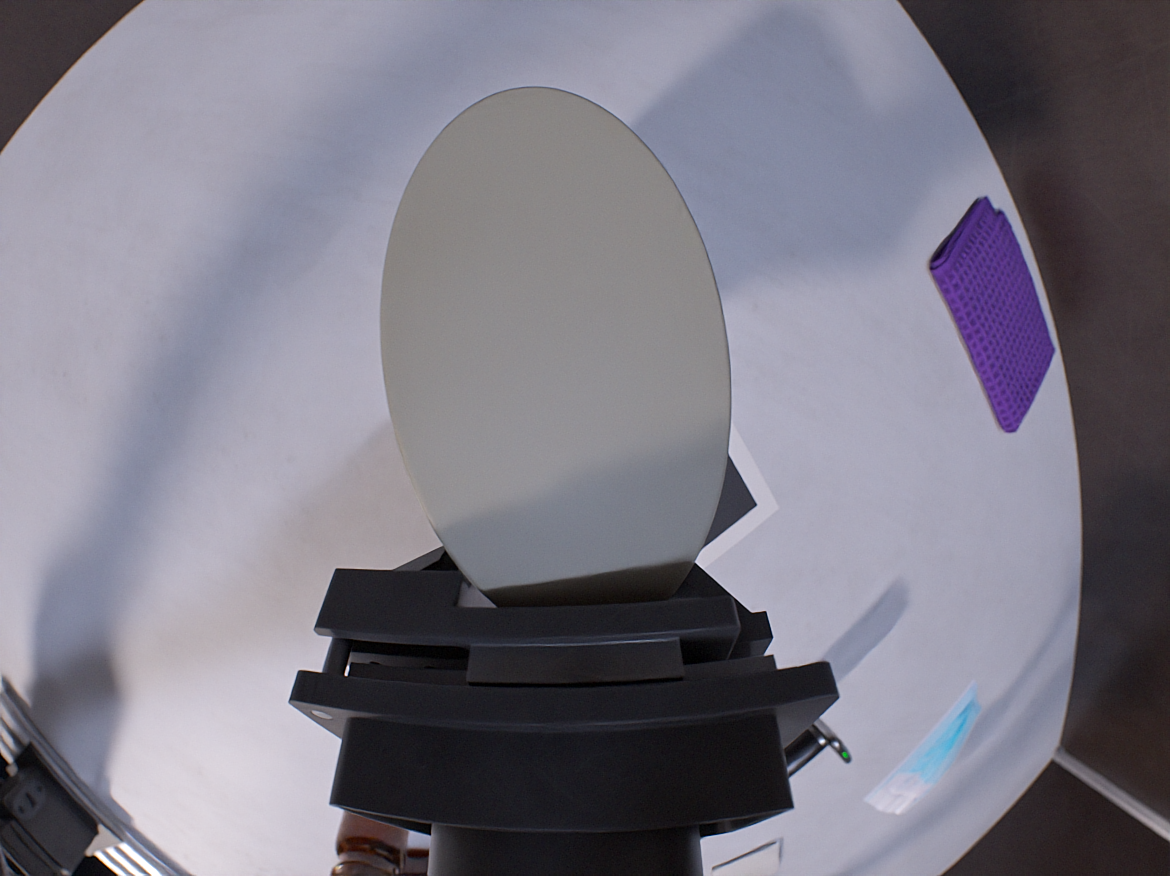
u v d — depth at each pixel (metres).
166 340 0.202
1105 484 0.328
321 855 0.260
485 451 0.091
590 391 0.093
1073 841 0.340
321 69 0.196
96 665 0.208
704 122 0.241
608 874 0.055
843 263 0.269
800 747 0.260
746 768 0.064
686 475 0.099
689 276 0.094
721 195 0.249
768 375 0.268
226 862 0.245
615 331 0.092
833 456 0.284
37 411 0.181
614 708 0.071
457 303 0.086
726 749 0.067
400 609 0.088
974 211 0.278
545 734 0.071
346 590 0.091
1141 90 0.112
